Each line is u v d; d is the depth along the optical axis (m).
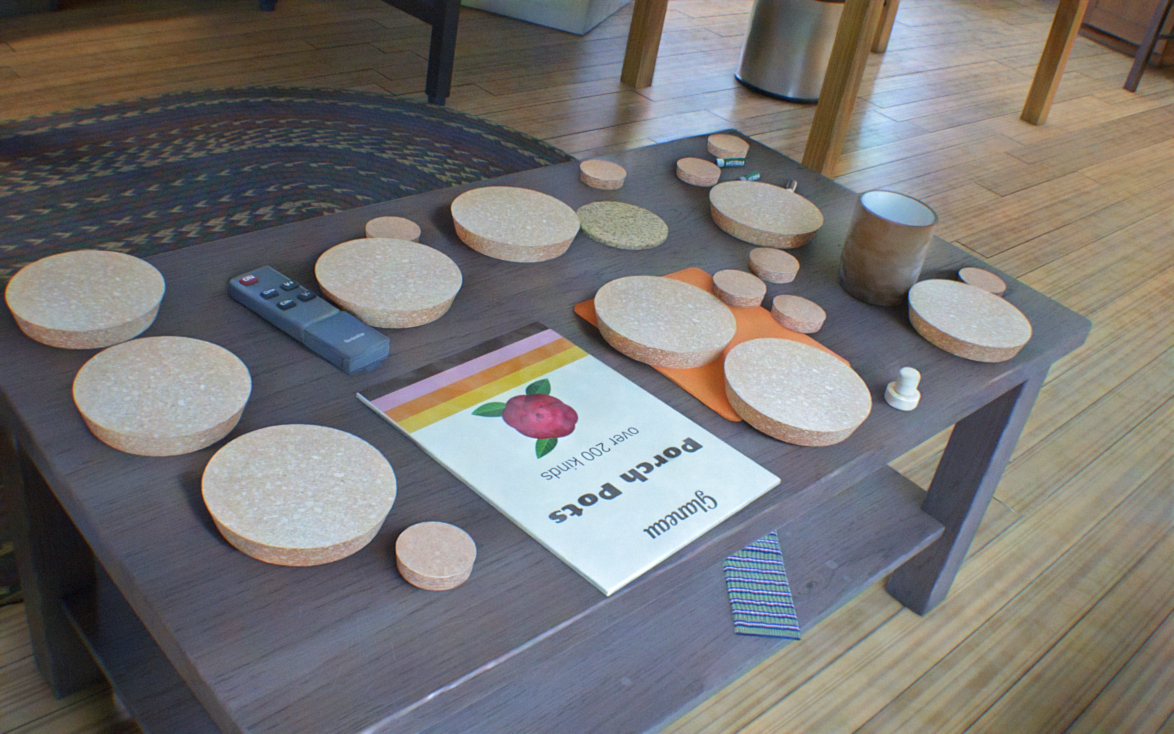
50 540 0.998
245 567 0.724
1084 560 1.584
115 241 1.845
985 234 2.505
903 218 1.197
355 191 2.140
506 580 0.757
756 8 2.972
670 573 0.800
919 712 1.294
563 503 0.825
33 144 2.092
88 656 1.100
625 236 1.195
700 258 1.196
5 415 0.834
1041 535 1.617
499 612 0.732
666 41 3.291
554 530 0.799
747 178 1.376
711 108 2.868
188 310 0.956
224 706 0.632
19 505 0.971
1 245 1.778
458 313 1.025
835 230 1.316
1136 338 2.210
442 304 0.996
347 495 0.766
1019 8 4.651
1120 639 1.453
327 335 0.927
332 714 0.641
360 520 0.748
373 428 0.867
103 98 2.334
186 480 0.782
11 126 2.145
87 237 1.842
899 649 1.377
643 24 2.808
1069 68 3.945
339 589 0.723
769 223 1.246
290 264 1.047
